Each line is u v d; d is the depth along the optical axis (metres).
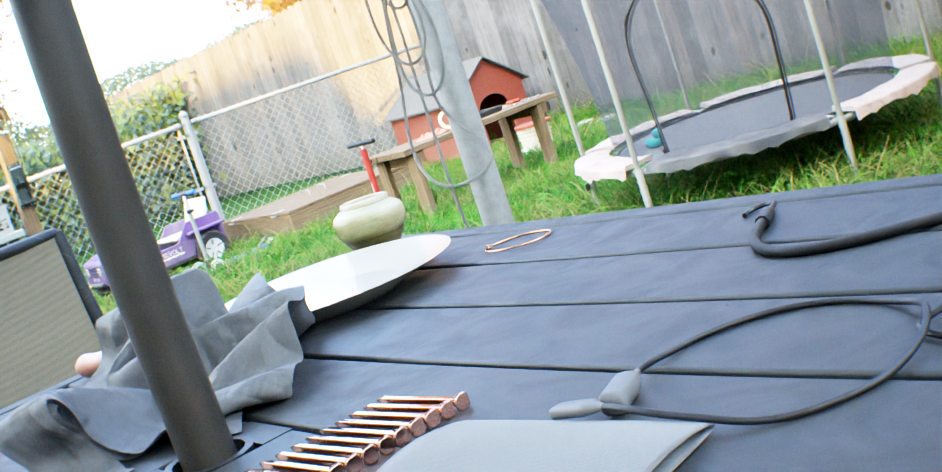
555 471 0.485
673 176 4.985
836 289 0.633
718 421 0.493
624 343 0.671
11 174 6.905
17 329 1.476
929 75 4.003
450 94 1.663
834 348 0.545
